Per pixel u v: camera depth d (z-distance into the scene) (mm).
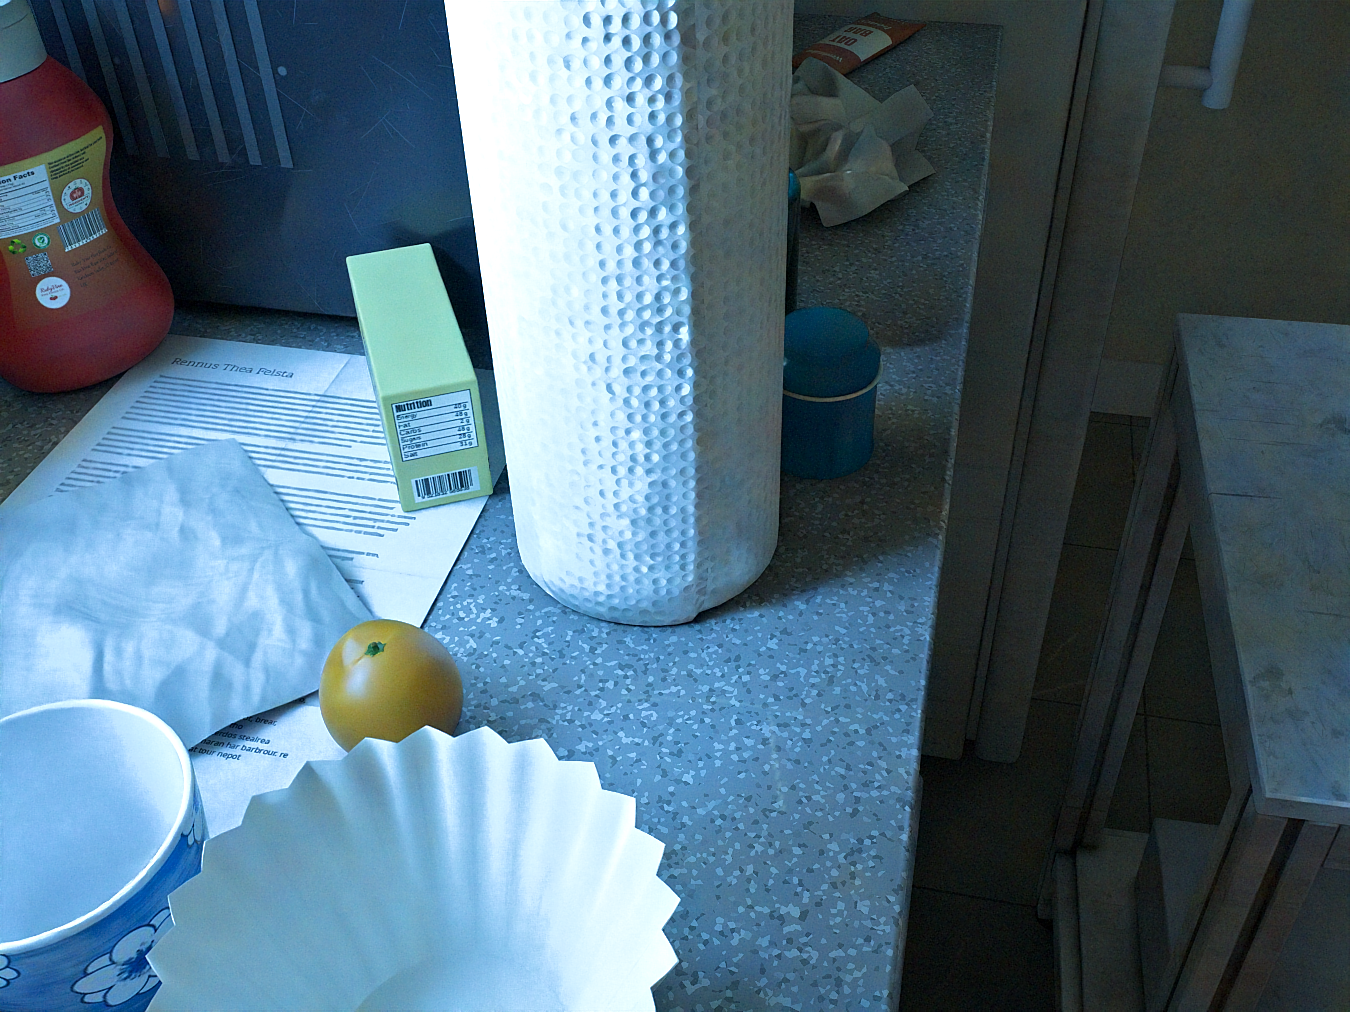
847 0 1058
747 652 519
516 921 415
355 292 610
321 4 581
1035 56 1053
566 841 400
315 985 397
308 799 393
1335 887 1192
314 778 395
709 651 520
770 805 464
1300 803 665
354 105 608
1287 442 881
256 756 484
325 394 657
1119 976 1242
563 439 481
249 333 704
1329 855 688
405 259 631
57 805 431
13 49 570
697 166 410
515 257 443
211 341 696
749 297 458
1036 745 1643
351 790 397
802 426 583
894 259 745
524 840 408
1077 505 1985
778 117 432
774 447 521
